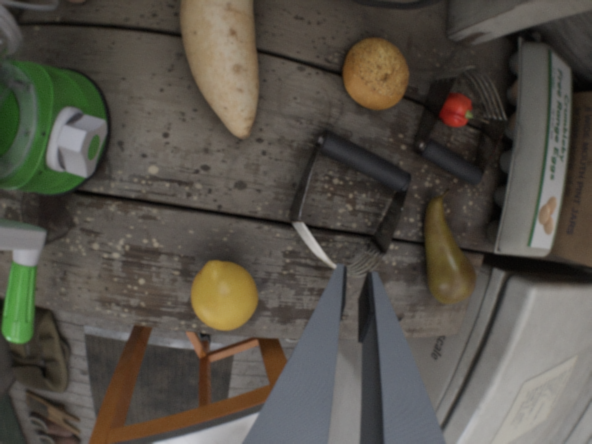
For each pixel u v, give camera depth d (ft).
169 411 4.094
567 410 1.869
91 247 0.849
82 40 0.721
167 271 0.928
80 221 0.827
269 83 0.903
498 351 1.288
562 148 1.018
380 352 0.295
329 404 0.226
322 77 0.940
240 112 0.785
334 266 0.906
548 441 1.936
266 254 1.003
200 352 3.343
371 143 1.026
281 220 1.001
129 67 0.783
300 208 0.876
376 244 1.035
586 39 0.901
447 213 1.168
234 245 0.970
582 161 1.179
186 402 4.131
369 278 0.445
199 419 1.044
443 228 1.054
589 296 1.427
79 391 3.660
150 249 0.902
